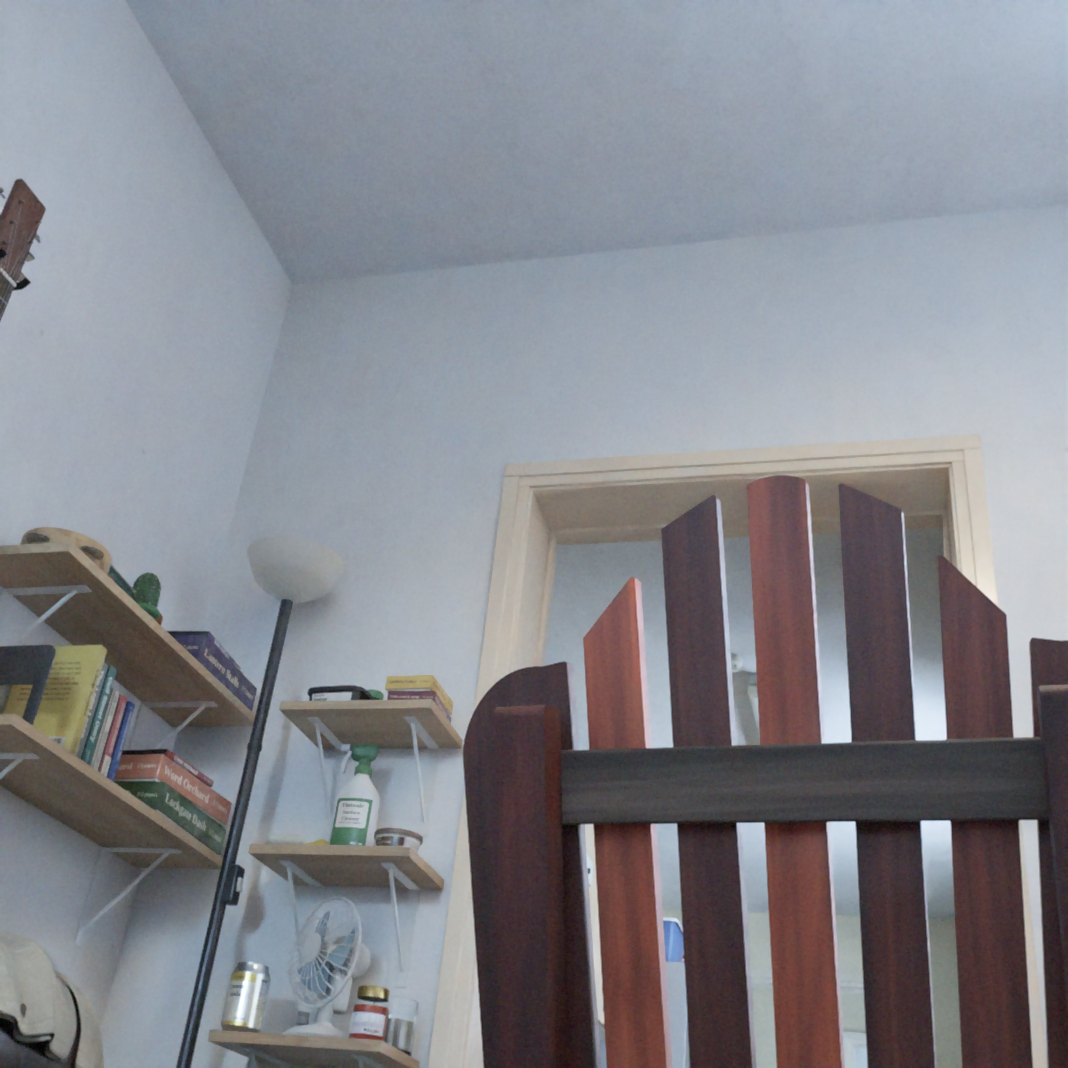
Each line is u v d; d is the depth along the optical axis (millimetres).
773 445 2716
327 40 2678
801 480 1030
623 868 1014
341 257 3247
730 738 1007
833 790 953
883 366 2754
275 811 2543
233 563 2905
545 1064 940
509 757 995
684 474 2719
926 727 4629
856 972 6674
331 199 3074
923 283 2847
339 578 2731
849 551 1006
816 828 973
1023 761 916
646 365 2917
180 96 2840
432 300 3197
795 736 991
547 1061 940
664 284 3035
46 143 2359
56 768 2041
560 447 2852
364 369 3128
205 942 2284
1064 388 2615
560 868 1001
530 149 2881
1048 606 2375
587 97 2741
